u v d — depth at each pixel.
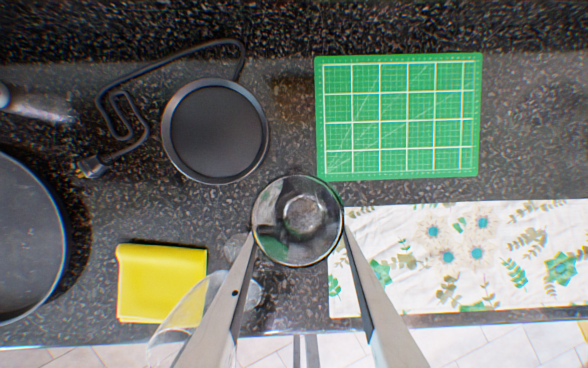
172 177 0.390
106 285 0.405
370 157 0.393
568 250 0.421
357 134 0.389
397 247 0.412
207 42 0.365
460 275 0.420
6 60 0.366
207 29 0.362
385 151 0.393
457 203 0.407
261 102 0.383
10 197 0.382
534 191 0.410
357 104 0.384
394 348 0.098
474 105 0.390
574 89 0.394
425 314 0.427
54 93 0.373
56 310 0.407
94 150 0.383
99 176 0.387
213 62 0.375
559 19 0.368
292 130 0.388
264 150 0.368
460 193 0.406
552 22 0.375
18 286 0.397
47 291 0.399
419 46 0.381
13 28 0.343
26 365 1.376
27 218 0.386
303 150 0.392
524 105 0.395
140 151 0.385
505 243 0.416
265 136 0.368
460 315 0.429
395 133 0.391
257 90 0.381
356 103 0.384
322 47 0.377
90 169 0.360
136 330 0.415
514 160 0.403
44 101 0.373
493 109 0.394
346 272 0.414
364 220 0.405
